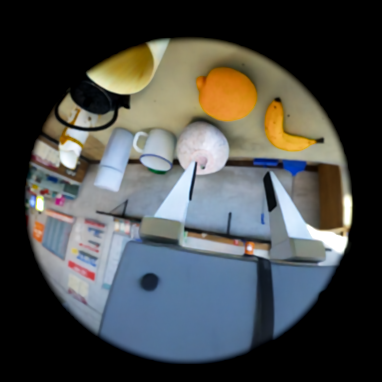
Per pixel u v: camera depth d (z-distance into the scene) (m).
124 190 2.224
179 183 0.097
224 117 0.208
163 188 2.031
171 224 0.074
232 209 1.689
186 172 0.104
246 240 1.238
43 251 2.514
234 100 0.181
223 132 0.339
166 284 0.050
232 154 0.424
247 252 1.273
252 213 1.615
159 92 0.257
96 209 2.301
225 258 0.056
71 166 0.326
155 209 1.981
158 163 0.433
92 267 2.033
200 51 0.172
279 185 0.099
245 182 1.726
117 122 0.362
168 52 0.179
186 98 0.262
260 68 0.178
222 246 1.617
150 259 0.055
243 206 1.662
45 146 1.833
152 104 0.289
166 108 0.295
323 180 1.367
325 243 1.311
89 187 2.488
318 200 1.436
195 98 0.259
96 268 2.008
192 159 0.297
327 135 0.258
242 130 0.319
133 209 2.085
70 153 0.317
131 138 0.403
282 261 0.068
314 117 0.230
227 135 0.347
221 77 0.169
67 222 2.439
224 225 1.669
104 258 2.020
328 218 1.217
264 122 0.281
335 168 1.141
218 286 0.050
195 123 0.293
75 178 2.423
